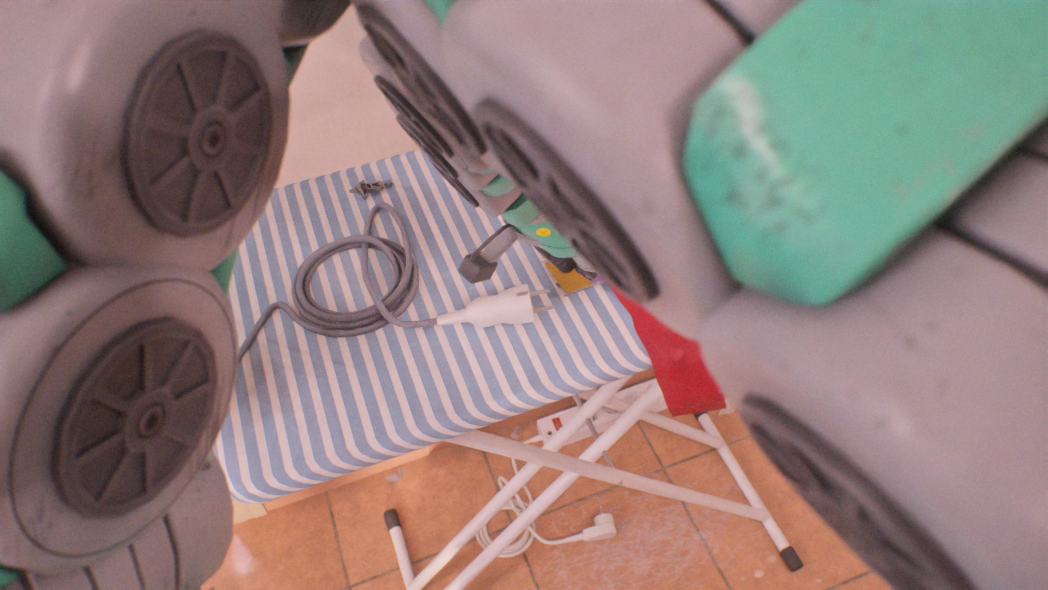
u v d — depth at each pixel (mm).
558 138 121
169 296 207
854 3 105
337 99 984
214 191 212
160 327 203
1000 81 99
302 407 707
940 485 92
